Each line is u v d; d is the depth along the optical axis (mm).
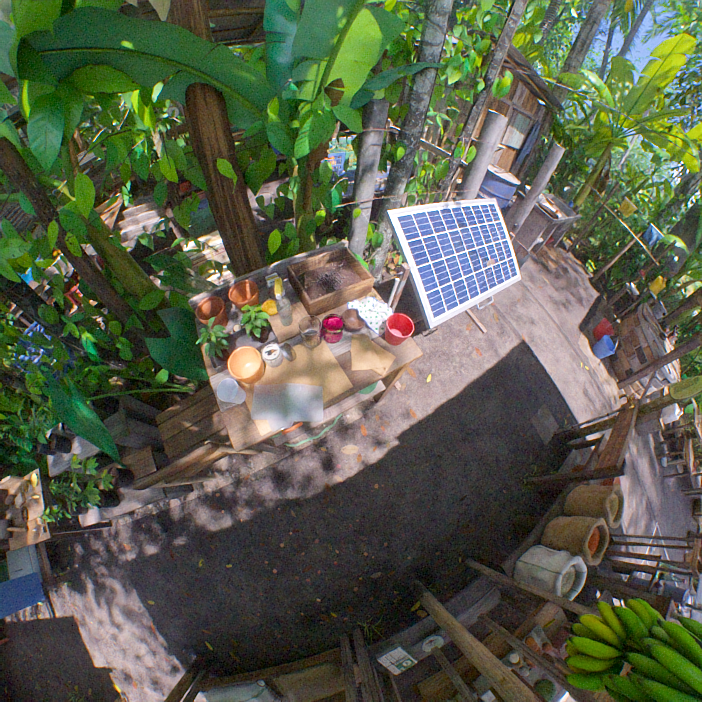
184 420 1051
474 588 865
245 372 834
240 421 765
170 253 2199
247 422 767
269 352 803
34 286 928
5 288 317
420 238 1070
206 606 837
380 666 596
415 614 941
